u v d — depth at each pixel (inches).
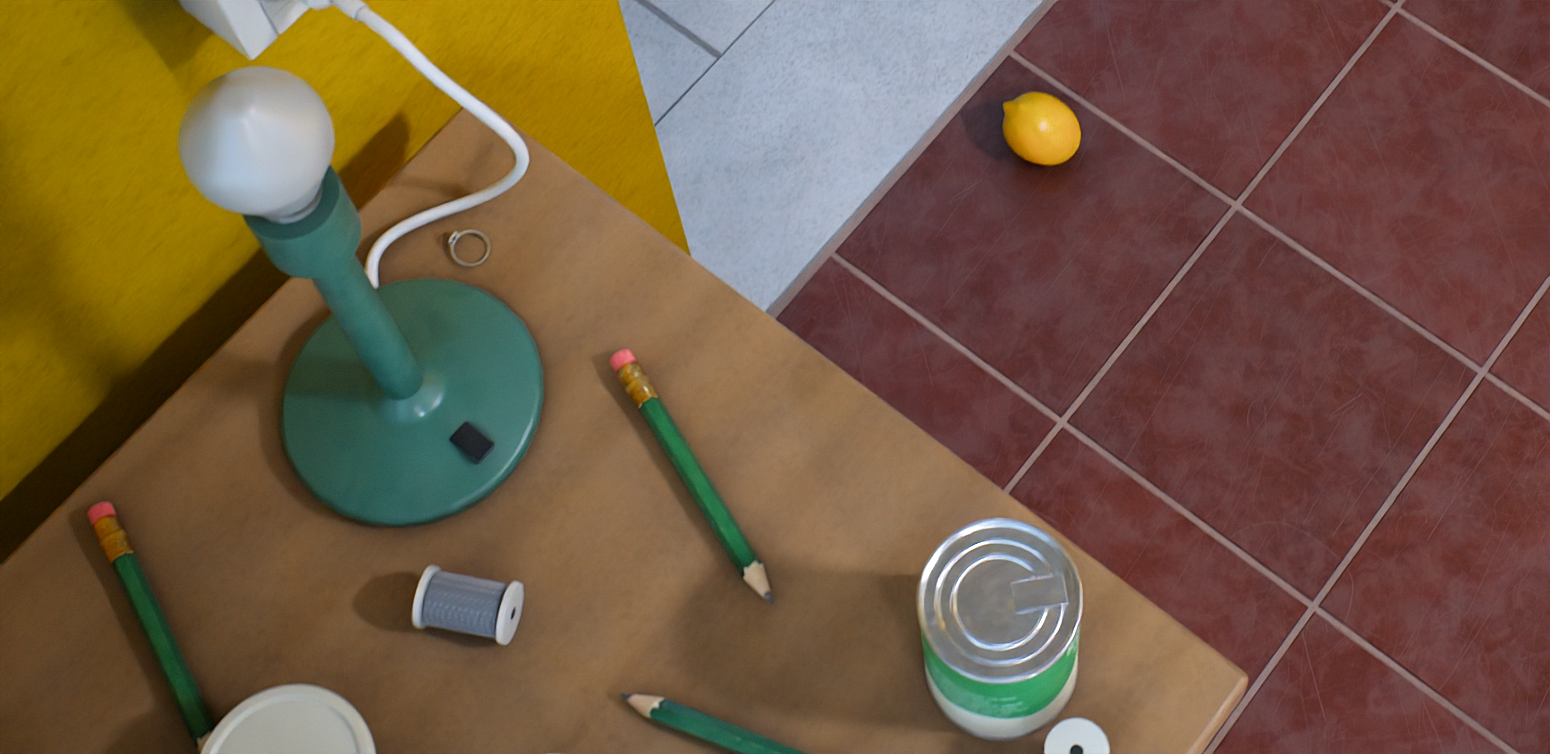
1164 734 45.96
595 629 47.07
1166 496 79.26
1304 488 79.29
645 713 45.95
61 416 50.34
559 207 51.61
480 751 45.94
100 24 44.22
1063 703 46.02
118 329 50.26
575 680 46.58
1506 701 75.80
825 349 81.88
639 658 46.78
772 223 84.24
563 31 59.04
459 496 47.88
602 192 51.81
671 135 86.00
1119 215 84.27
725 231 84.11
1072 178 85.00
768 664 46.70
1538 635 76.82
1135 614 47.11
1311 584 77.69
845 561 47.69
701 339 50.07
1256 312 82.41
